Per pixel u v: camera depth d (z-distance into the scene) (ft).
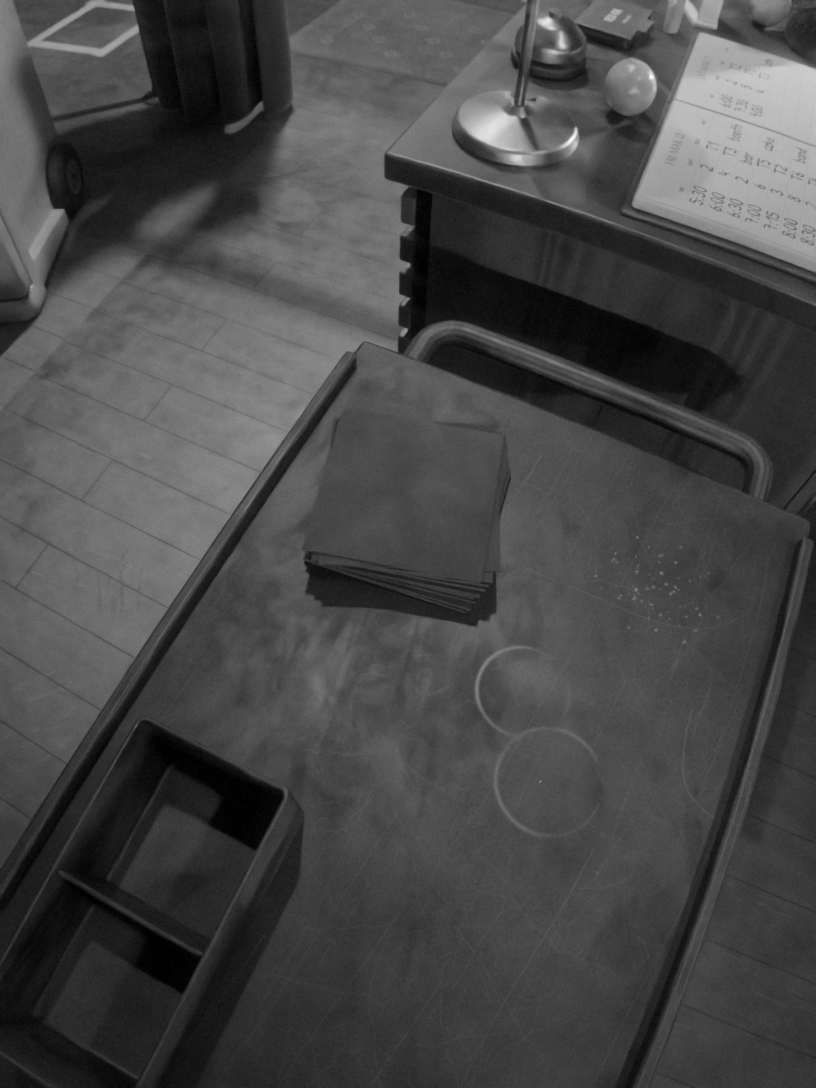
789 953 3.711
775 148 2.200
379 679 1.699
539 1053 1.317
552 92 2.431
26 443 5.418
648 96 2.243
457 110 2.278
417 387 2.103
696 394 2.499
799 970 3.662
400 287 2.771
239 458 5.327
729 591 1.795
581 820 1.541
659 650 1.724
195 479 5.245
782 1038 3.490
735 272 1.993
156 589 4.838
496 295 2.582
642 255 2.105
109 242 6.509
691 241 2.041
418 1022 1.351
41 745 4.332
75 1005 1.344
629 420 2.767
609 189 2.152
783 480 2.608
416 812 1.555
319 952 1.418
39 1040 1.223
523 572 1.825
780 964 3.685
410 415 2.055
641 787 1.571
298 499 1.928
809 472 2.510
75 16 8.992
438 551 1.704
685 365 2.421
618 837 1.521
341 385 2.094
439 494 1.777
